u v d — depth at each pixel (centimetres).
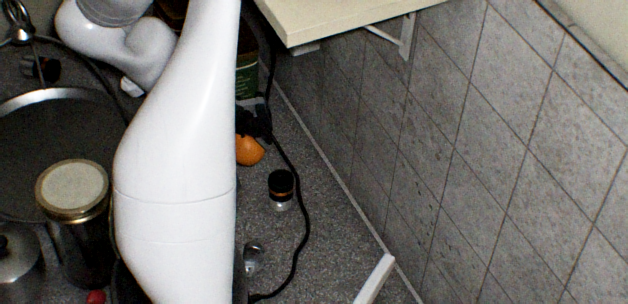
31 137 136.2
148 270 65.4
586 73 73.3
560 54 75.7
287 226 127.6
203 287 66.4
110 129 138.0
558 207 83.1
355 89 117.7
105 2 73.8
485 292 101.9
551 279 88.2
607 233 77.5
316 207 130.1
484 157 92.7
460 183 99.2
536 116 81.8
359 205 129.6
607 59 71.4
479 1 84.4
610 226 76.8
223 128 63.7
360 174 125.5
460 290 107.7
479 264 101.1
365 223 128.6
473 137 93.4
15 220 123.8
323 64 125.2
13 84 144.2
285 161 135.2
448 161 100.2
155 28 95.1
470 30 87.5
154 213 63.6
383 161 116.7
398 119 108.6
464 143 95.6
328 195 131.7
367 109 116.2
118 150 65.3
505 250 94.7
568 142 78.6
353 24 82.1
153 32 94.9
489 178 93.1
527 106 82.6
